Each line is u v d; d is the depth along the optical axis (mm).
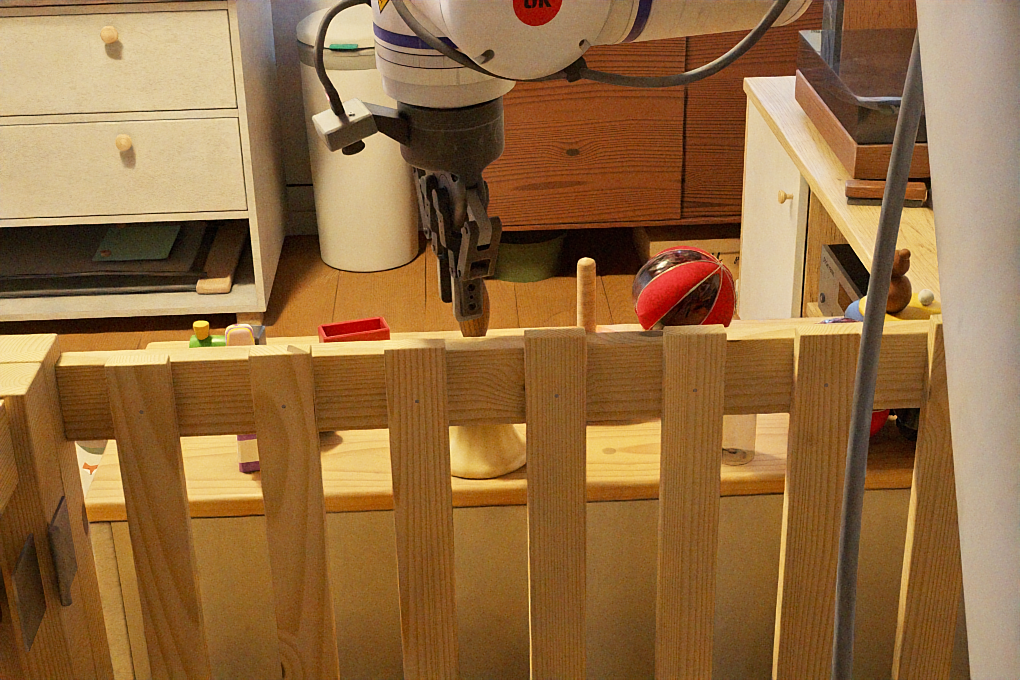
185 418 1049
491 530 1169
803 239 2394
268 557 1170
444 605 1106
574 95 3072
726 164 3163
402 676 1224
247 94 2932
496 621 1205
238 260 3276
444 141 1036
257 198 3023
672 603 1115
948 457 1073
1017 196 365
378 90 3204
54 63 2850
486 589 1192
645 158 3136
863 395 466
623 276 3339
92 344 3069
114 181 2955
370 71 3181
